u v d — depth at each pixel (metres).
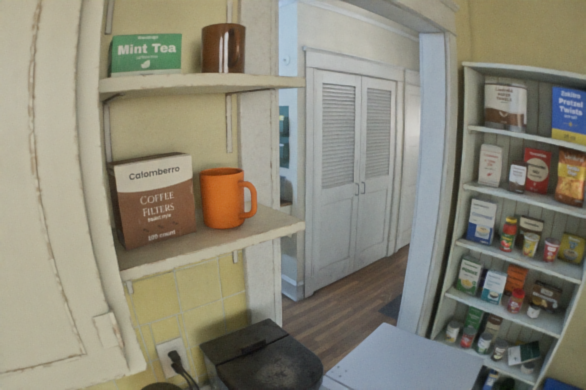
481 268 1.503
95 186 0.288
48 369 0.252
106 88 0.352
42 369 0.246
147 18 0.524
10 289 0.220
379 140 3.356
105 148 0.536
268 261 0.836
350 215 3.281
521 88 1.171
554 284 1.314
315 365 0.608
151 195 0.496
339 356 2.263
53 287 0.254
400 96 3.410
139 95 0.505
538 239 1.221
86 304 0.281
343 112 2.932
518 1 1.182
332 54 2.637
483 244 1.461
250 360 0.621
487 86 1.298
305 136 2.662
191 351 0.755
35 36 0.191
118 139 0.555
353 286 3.262
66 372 0.267
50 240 0.247
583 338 1.166
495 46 1.390
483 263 1.507
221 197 0.560
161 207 0.512
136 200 0.479
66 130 0.240
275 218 0.640
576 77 0.872
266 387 0.547
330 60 2.644
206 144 0.681
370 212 3.497
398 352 1.123
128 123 0.561
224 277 0.779
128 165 0.459
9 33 0.172
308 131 2.658
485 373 1.689
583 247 1.092
